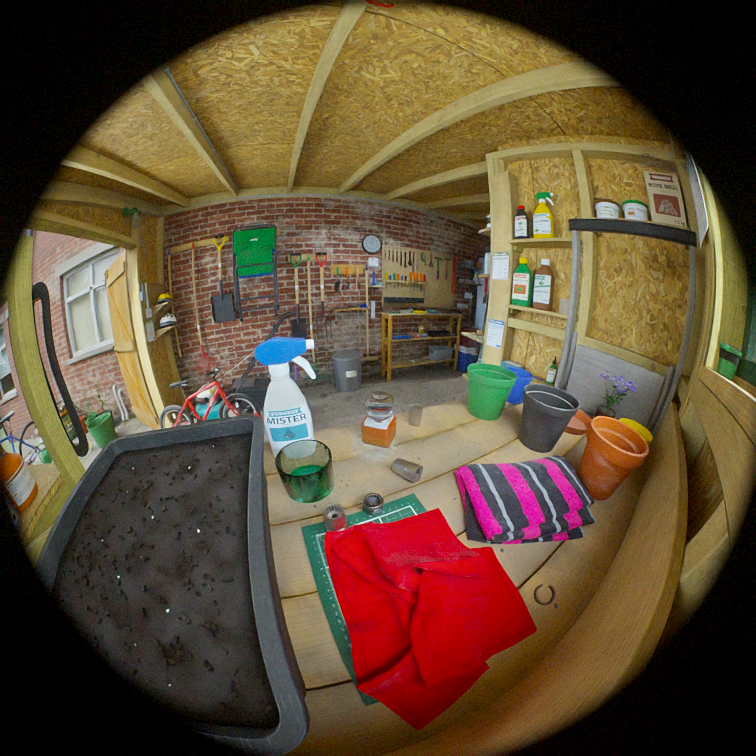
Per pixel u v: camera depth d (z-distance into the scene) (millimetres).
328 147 995
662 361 390
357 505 313
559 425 350
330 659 110
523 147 546
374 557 209
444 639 115
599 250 530
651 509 126
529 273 839
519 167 678
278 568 203
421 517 283
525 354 1043
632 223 238
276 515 279
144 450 240
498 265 970
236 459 258
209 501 188
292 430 373
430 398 2581
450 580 182
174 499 173
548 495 259
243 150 808
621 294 505
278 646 67
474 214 2397
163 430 261
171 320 1608
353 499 320
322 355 2788
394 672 88
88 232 381
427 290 2982
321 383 2917
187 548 129
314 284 2418
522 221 760
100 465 162
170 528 142
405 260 2680
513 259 905
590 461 264
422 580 177
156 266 1483
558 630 97
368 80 340
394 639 131
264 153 933
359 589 187
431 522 274
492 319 1102
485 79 229
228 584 112
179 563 113
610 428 286
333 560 220
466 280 3002
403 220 2488
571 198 535
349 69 266
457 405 604
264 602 94
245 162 998
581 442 405
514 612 137
